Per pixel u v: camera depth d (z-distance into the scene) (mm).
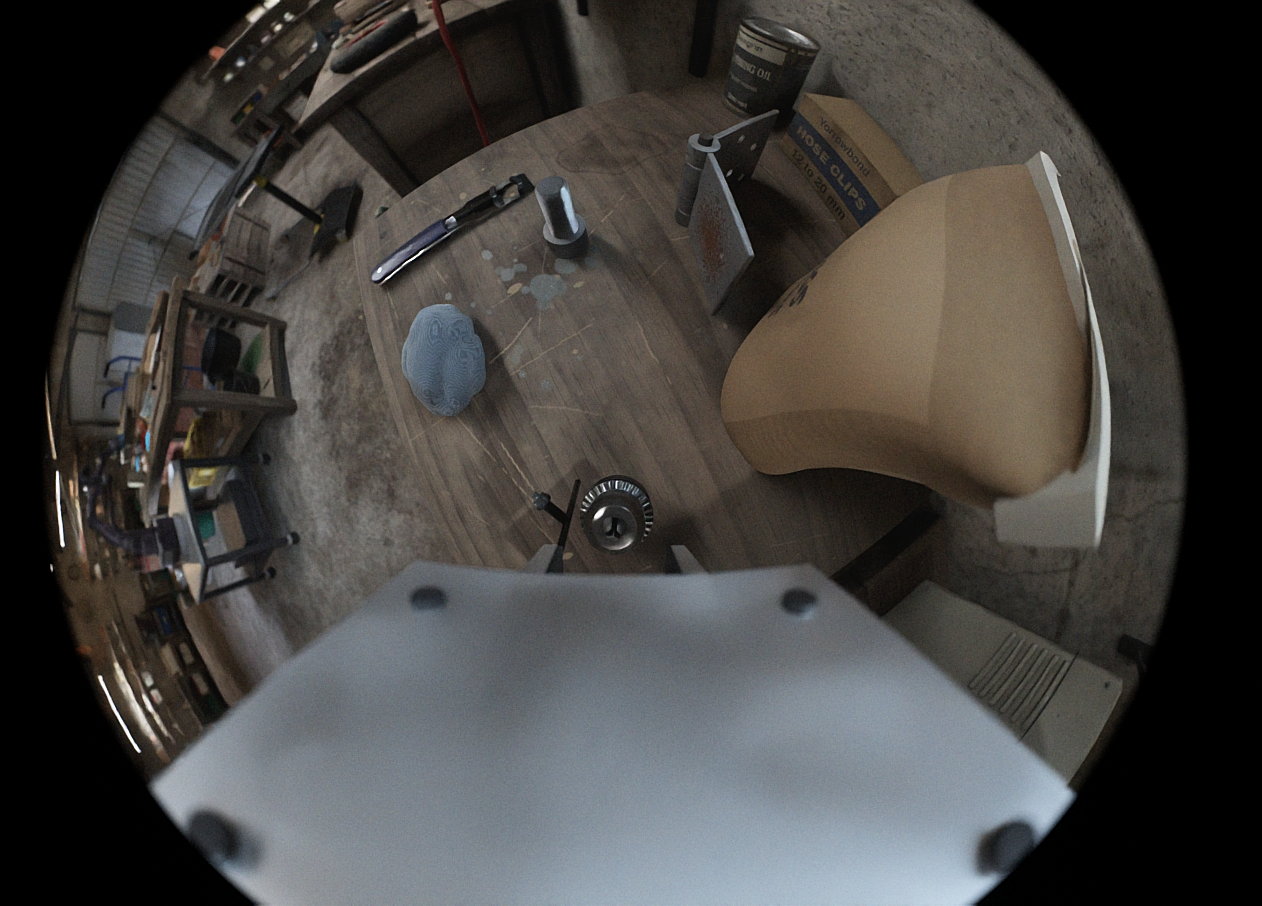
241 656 1329
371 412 1136
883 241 65
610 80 419
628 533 157
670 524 212
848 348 70
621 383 211
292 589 1207
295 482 1176
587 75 460
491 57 391
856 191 155
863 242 73
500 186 206
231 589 829
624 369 211
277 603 1226
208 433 937
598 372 212
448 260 214
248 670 1332
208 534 1187
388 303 218
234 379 829
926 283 51
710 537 211
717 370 208
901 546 293
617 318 210
